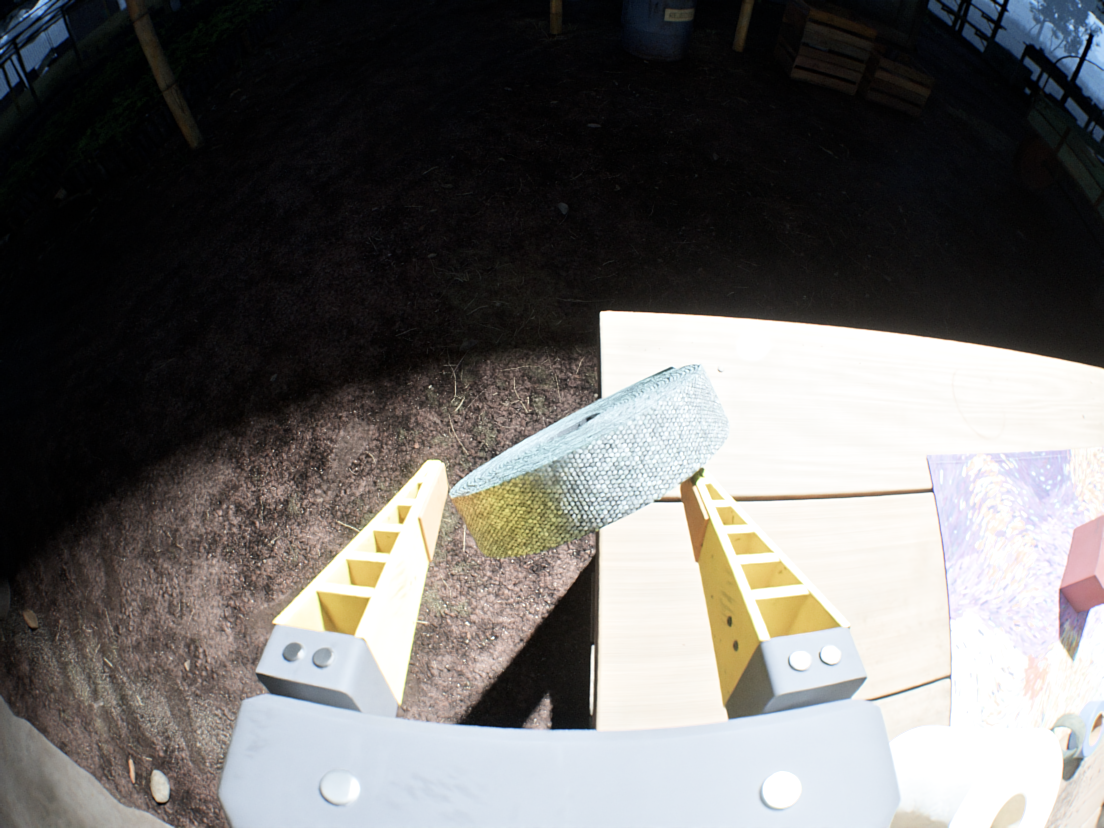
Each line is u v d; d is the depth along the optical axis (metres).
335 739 0.057
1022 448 0.325
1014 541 0.284
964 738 0.169
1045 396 0.350
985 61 3.649
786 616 0.094
